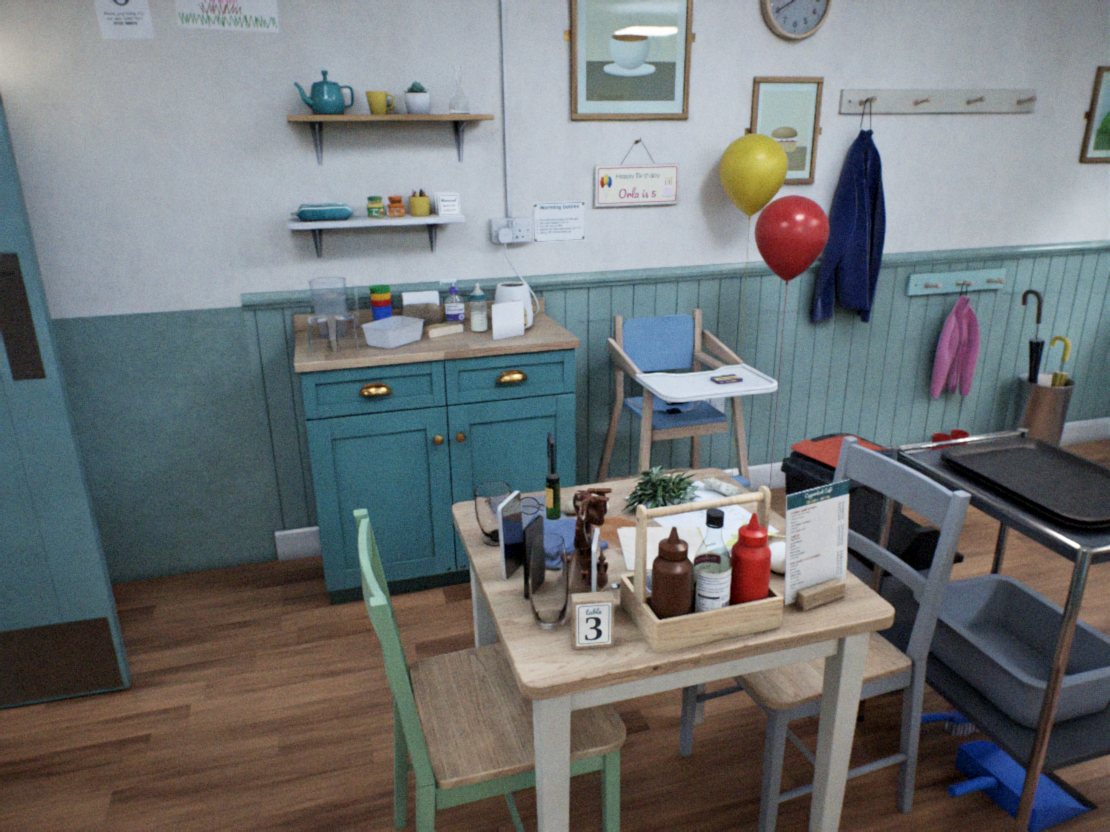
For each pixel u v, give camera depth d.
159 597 2.893
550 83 2.864
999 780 1.957
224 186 2.670
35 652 2.301
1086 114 3.557
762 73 3.077
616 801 1.616
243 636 2.663
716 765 2.103
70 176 2.536
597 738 1.571
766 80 3.069
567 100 2.900
